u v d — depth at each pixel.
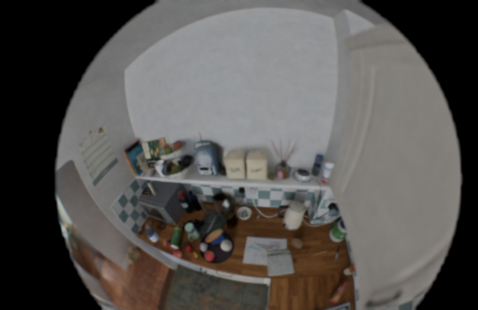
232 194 1.077
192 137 0.781
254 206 1.131
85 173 0.250
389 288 0.100
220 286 1.185
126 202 0.713
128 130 0.678
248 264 0.725
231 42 0.392
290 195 1.016
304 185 0.701
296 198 1.031
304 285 0.579
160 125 0.722
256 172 0.722
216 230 0.878
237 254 0.782
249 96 0.600
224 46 0.408
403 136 0.155
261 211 1.085
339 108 0.518
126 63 0.258
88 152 0.262
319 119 0.631
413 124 0.108
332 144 0.654
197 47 0.393
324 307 0.421
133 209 0.794
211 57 0.450
